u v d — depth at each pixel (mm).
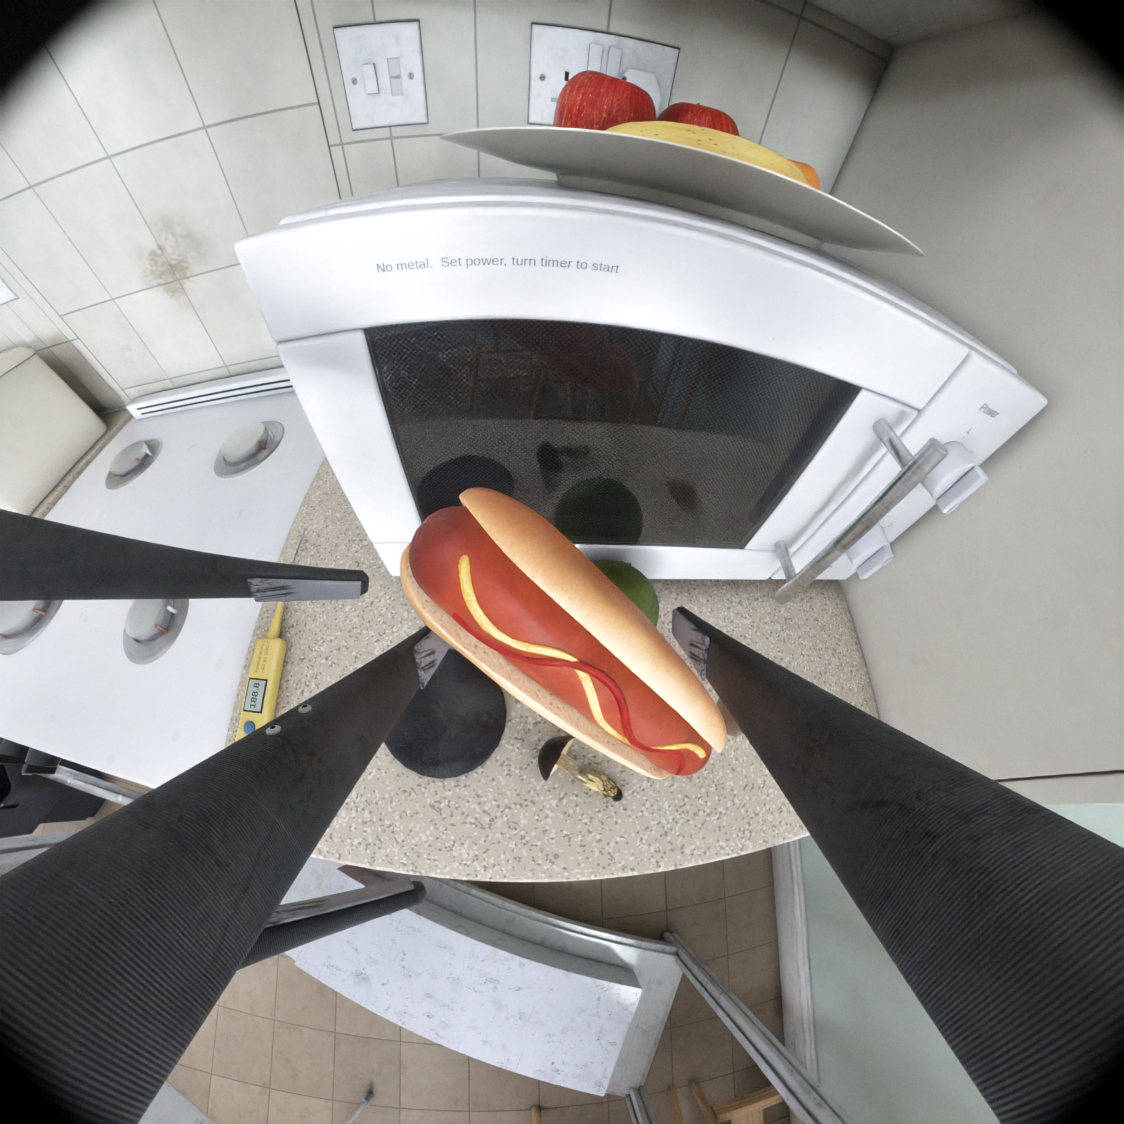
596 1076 412
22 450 249
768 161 116
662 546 261
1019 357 134
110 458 356
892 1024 354
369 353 123
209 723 214
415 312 110
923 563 234
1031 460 138
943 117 123
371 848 188
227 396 423
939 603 217
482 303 111
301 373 122
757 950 727
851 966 496
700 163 98
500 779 226
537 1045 446
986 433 146
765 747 55
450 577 78
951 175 136
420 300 106
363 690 62
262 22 113
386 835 194
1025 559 146
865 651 299
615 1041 458
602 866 200
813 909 671
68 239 188
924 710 219
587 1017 488
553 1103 477
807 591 331
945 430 150
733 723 259
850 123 189
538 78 186
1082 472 109
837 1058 420
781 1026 589
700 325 120
